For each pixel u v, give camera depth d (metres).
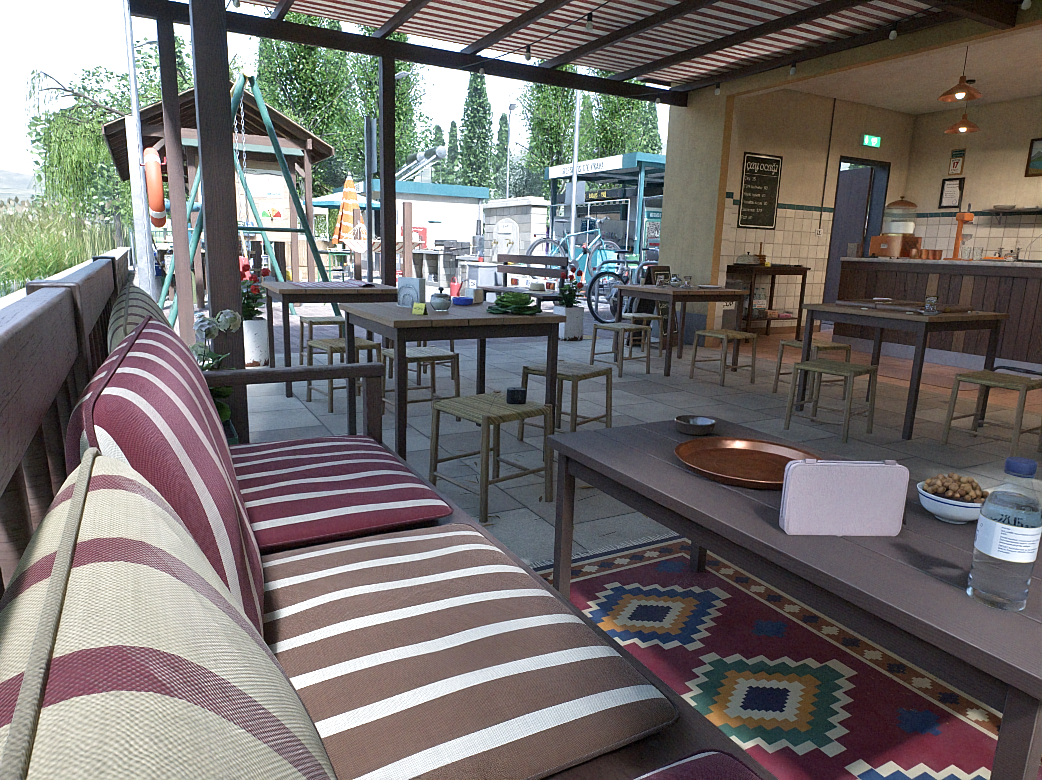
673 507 1.279
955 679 0.868
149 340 0.779
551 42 5.419
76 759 0.158
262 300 10.473
